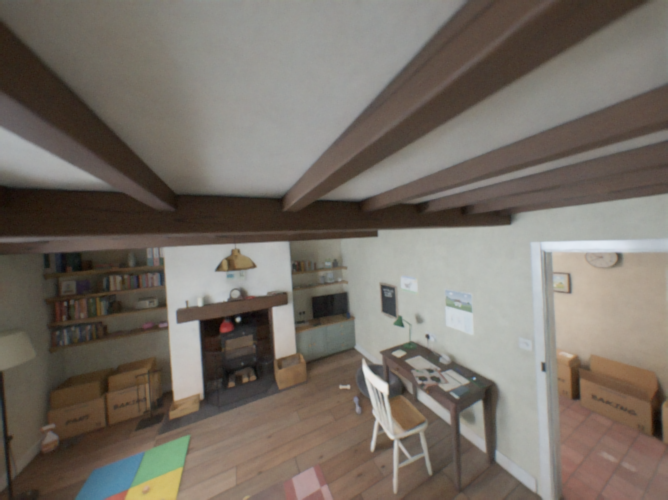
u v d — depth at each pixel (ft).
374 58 0.842
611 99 1.201
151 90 0.940
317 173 1.774
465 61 0.650
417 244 8.835
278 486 4.897
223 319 11.668
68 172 1.775
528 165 1.678
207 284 10.121
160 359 10.621
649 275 7.616
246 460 6.996
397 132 1.004
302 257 13.846
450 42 0.689
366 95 1.052
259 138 1.404
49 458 7.469
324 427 8.083
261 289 11.173
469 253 6.915
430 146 1.678
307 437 7.704
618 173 2.048
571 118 1.380
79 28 0.670
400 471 6.393
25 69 0.685
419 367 7.339
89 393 8.552
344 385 10.407
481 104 1.178
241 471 6.658
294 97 1.036
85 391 8.513
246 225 2.917
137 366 10.013
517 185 2.762
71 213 2.196
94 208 2.270
